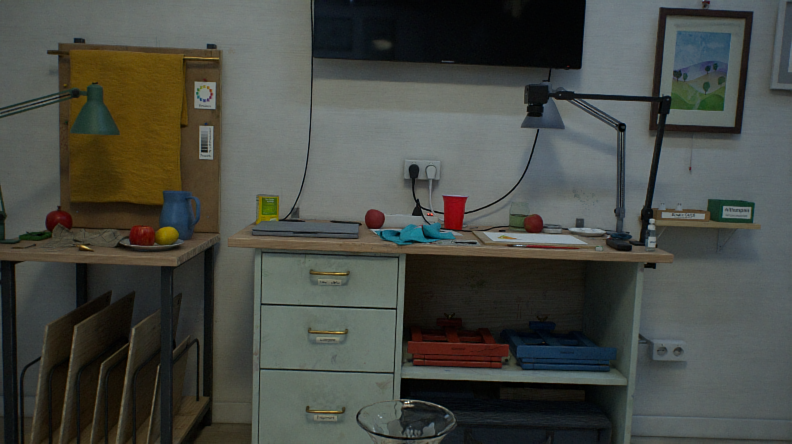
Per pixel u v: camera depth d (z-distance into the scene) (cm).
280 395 216.7
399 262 212.9
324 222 256.3
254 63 259.4
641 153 265.8
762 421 277.0
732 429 277.1
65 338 226.6
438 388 256.2
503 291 268.2
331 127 262.5
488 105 262.7
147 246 211.7
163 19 257.1
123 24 257.0
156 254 209.8
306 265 212.4
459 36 249.5
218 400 273.3
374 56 249.8
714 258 270.8
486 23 249.2
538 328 256.1
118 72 247.2
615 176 266.6
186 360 250.4
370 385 216.9
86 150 249.9
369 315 214.5
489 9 248.7
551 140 264.6
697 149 266.0
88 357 226.0
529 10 249.0
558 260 267.3
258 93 260.6
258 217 238.9
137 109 249.2
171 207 236.5
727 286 272.1
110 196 252.3
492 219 267.5
